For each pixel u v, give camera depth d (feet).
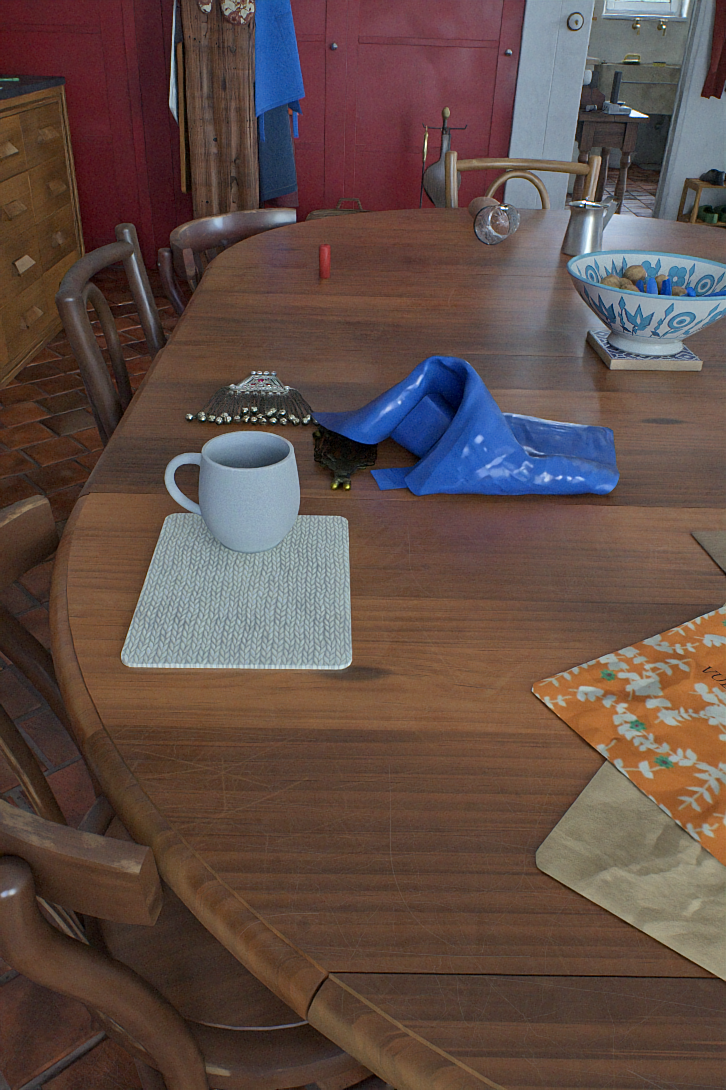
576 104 13.368
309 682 2.119
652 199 21.864
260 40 11.678
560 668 2.193
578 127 14.280
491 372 3.969
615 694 2.107
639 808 1.809
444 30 13.004
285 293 4.944
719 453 3.306
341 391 3.719
